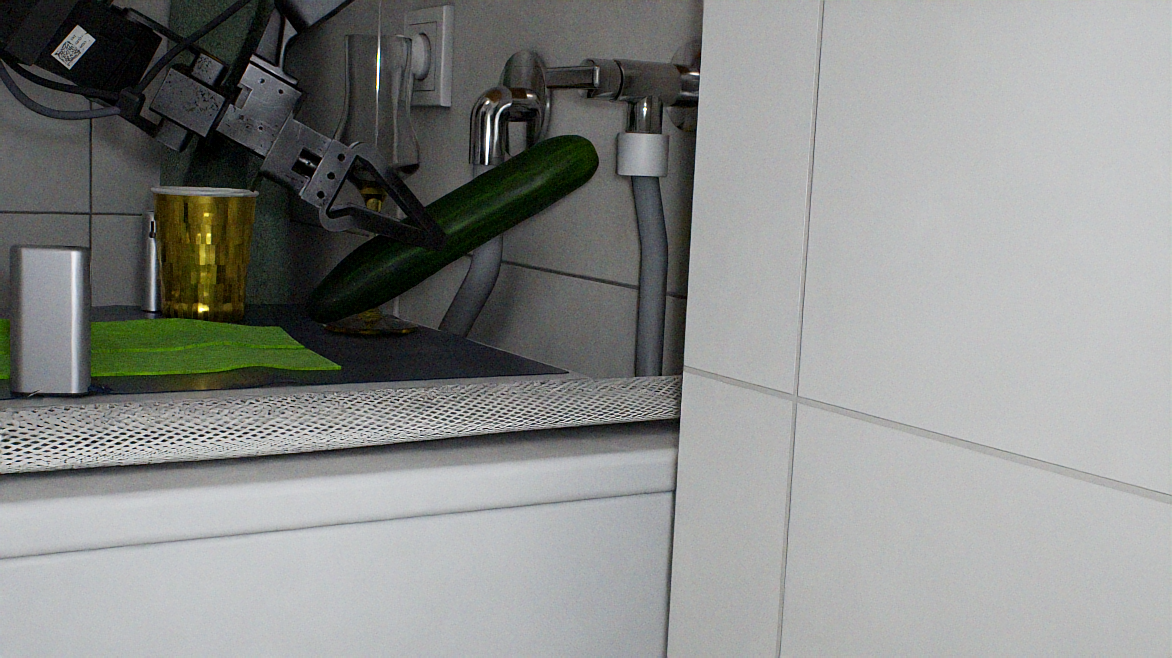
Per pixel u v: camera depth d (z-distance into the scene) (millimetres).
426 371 856
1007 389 438
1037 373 427
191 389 758
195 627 556
